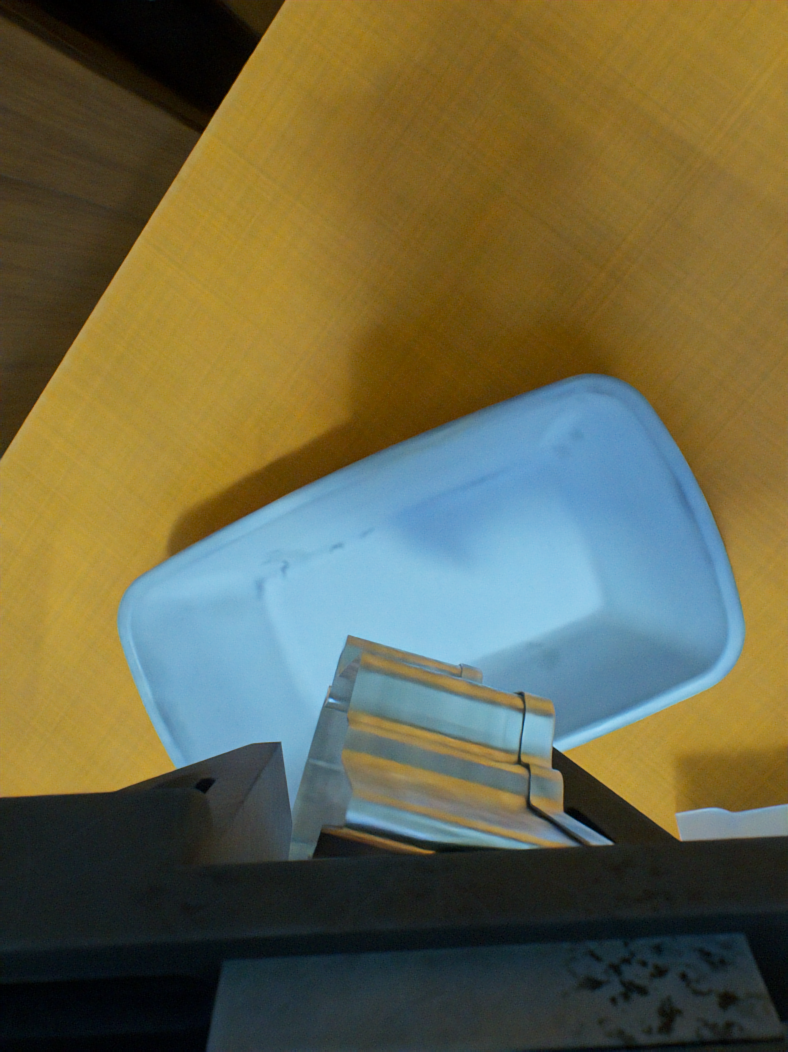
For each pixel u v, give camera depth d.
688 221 0.251
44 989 0.073
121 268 0.283
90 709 0.311
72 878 0.072
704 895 0.068
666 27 0.244
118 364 0.288
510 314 0.264
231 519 0.290
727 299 0.253
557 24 0.249
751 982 0.064
